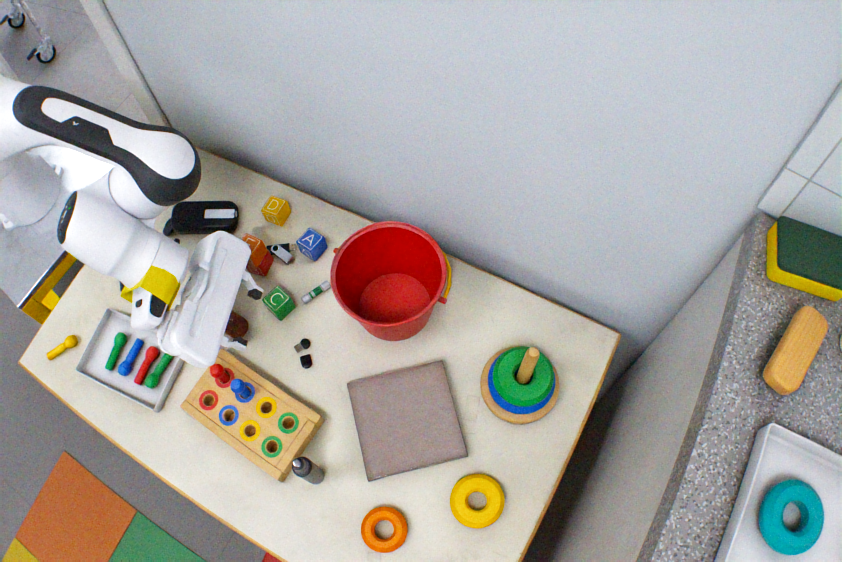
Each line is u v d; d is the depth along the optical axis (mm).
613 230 764
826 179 483
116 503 1343
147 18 863
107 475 1380
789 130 477
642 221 716
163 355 944
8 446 1419
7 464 1396
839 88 401
